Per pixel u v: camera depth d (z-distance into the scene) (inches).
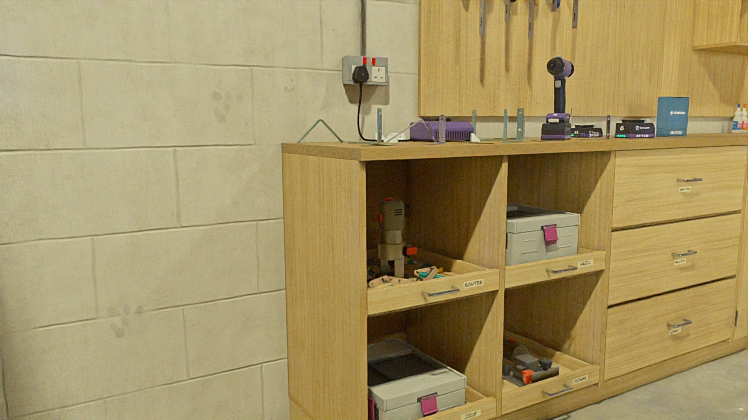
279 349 73.94
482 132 86.40
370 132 76.81
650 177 77.60
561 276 71.13
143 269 64.41
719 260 88.55
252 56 67.68
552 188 81.59
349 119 75.02
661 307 82.43
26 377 59.87
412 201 79.57
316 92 72.26
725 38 103.12
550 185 81.86
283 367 74.53
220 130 66.84
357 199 55.69
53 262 59.85
